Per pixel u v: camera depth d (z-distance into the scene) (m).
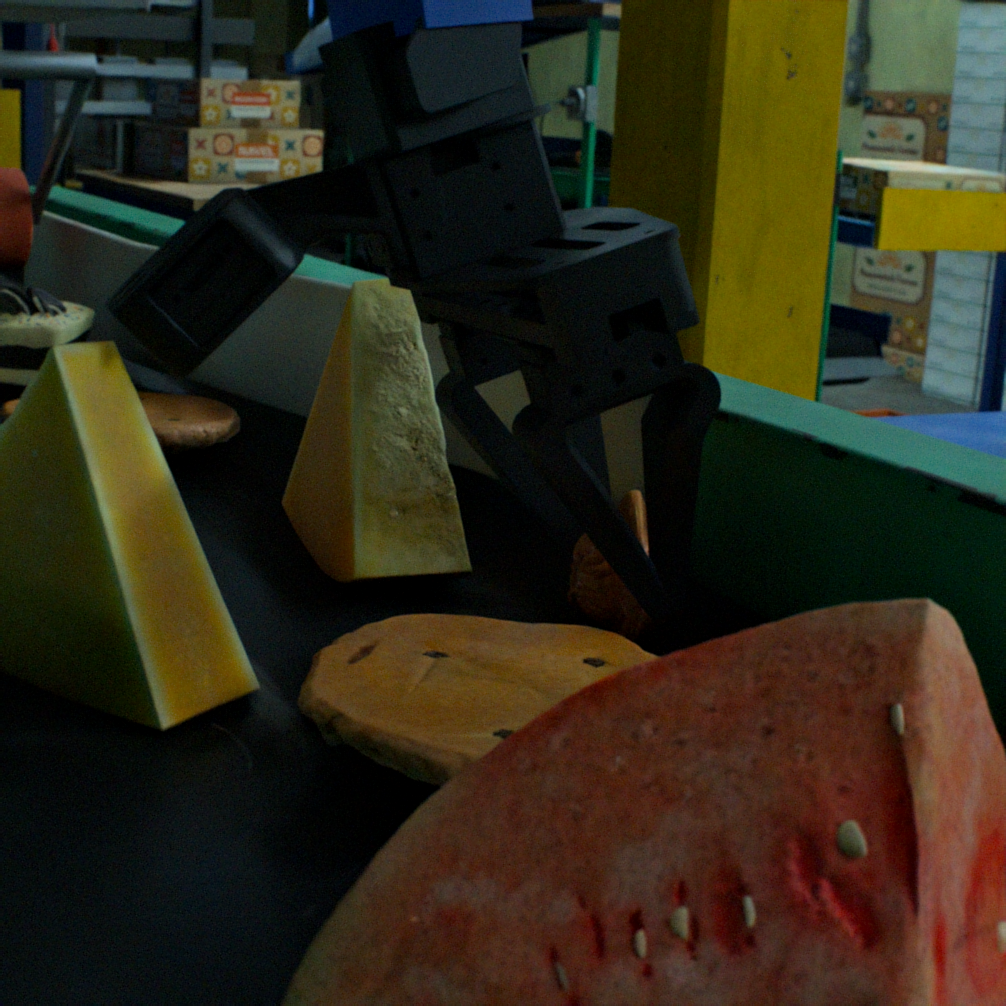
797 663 0.249
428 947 0.241
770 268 1.605
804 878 0.234
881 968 0.223
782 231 1.601
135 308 0.370
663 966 0.231
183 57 12.205
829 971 0.225
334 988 0.241
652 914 0.235
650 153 1.612
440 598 0.476
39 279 0.940
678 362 0.389
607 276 0.352
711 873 0.236
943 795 0.240
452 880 0.246
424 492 0.478
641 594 0.421
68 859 0.304
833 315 4.347
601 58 8.089
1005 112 5.209
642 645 0.445
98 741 0.359
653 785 0.245
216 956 0.274
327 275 0.784
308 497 0.523
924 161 5.848
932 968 0.224
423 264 0.399
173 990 0.262
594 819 0.244
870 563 0.437
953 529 0.407
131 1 0.563
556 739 0.253
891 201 3.479
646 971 0.232
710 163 1.536
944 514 0.410
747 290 1.595
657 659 0.256
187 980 0.266
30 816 0.320
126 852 0.309
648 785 0.245
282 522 0.545
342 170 0.400
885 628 0.248
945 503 0.409
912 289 5.952
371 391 0.489
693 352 1.587
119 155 7.611
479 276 0.375
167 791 0.337
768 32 1.527
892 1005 0.220
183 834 0.318
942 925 0.231
